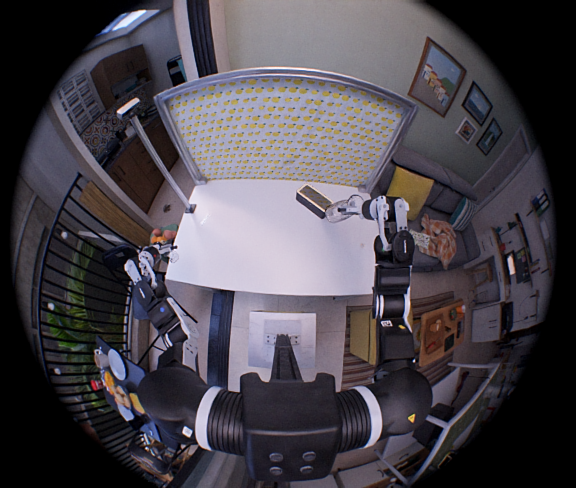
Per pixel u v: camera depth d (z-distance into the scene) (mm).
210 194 826
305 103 462
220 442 61
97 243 2045
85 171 378
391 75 465
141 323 967
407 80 443
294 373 261
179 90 337
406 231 250
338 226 754
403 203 256
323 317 1211
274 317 789
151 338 1023
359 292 623
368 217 361
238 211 778
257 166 784
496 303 611
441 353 633
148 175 1447
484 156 526
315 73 322
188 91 348
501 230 732
